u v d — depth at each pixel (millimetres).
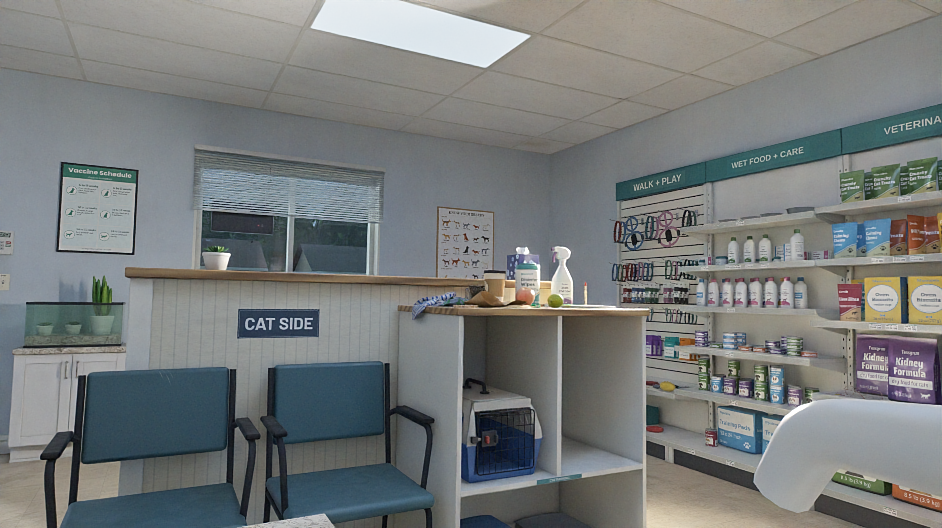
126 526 1649
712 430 3996
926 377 2928
